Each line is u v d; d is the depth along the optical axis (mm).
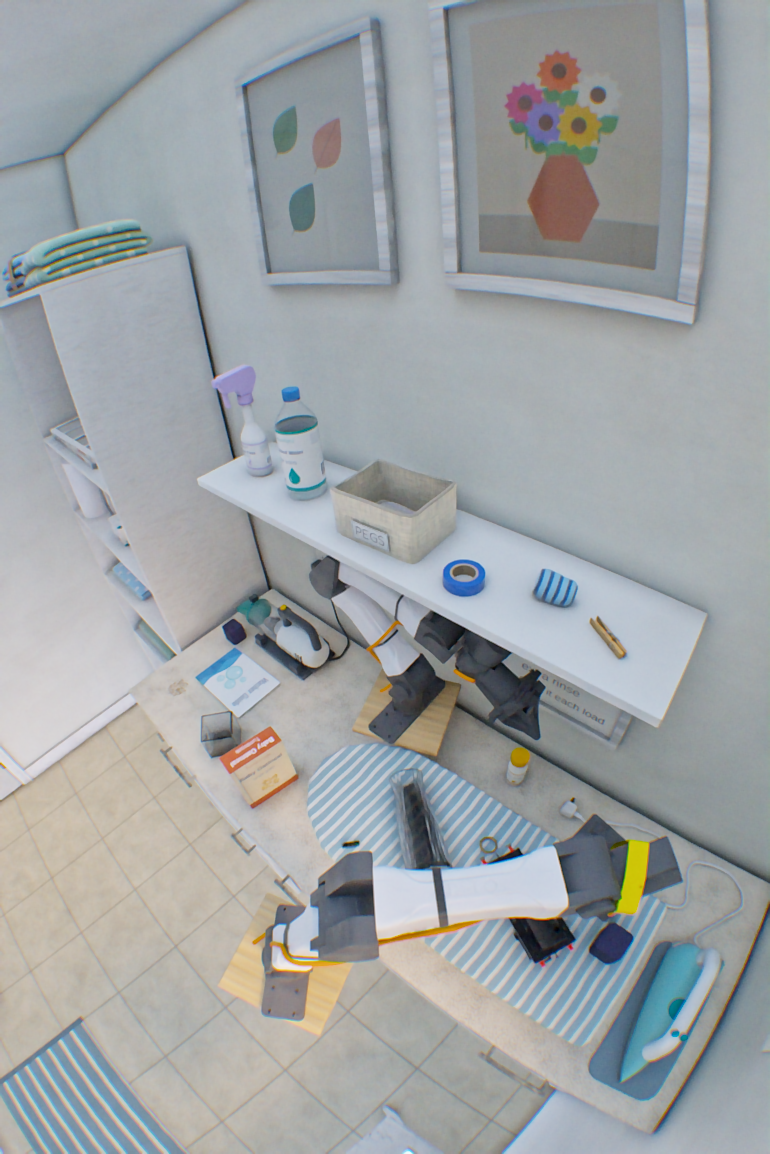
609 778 969
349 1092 1057
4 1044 1015
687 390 507
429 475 807
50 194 1204
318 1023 589
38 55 462
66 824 1828
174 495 1246
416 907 391
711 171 349
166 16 490
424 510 732
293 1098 1036
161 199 961
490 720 819
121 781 2016
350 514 797
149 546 1244
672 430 547
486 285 591
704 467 540
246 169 727
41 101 668
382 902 395
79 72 601
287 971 562
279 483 1005
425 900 396
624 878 427
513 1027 640
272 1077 1093
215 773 1100
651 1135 432
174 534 1291
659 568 658
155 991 1307
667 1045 482
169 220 986
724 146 323
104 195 1119
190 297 1048
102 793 1963
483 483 810
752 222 353
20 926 1428
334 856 835
